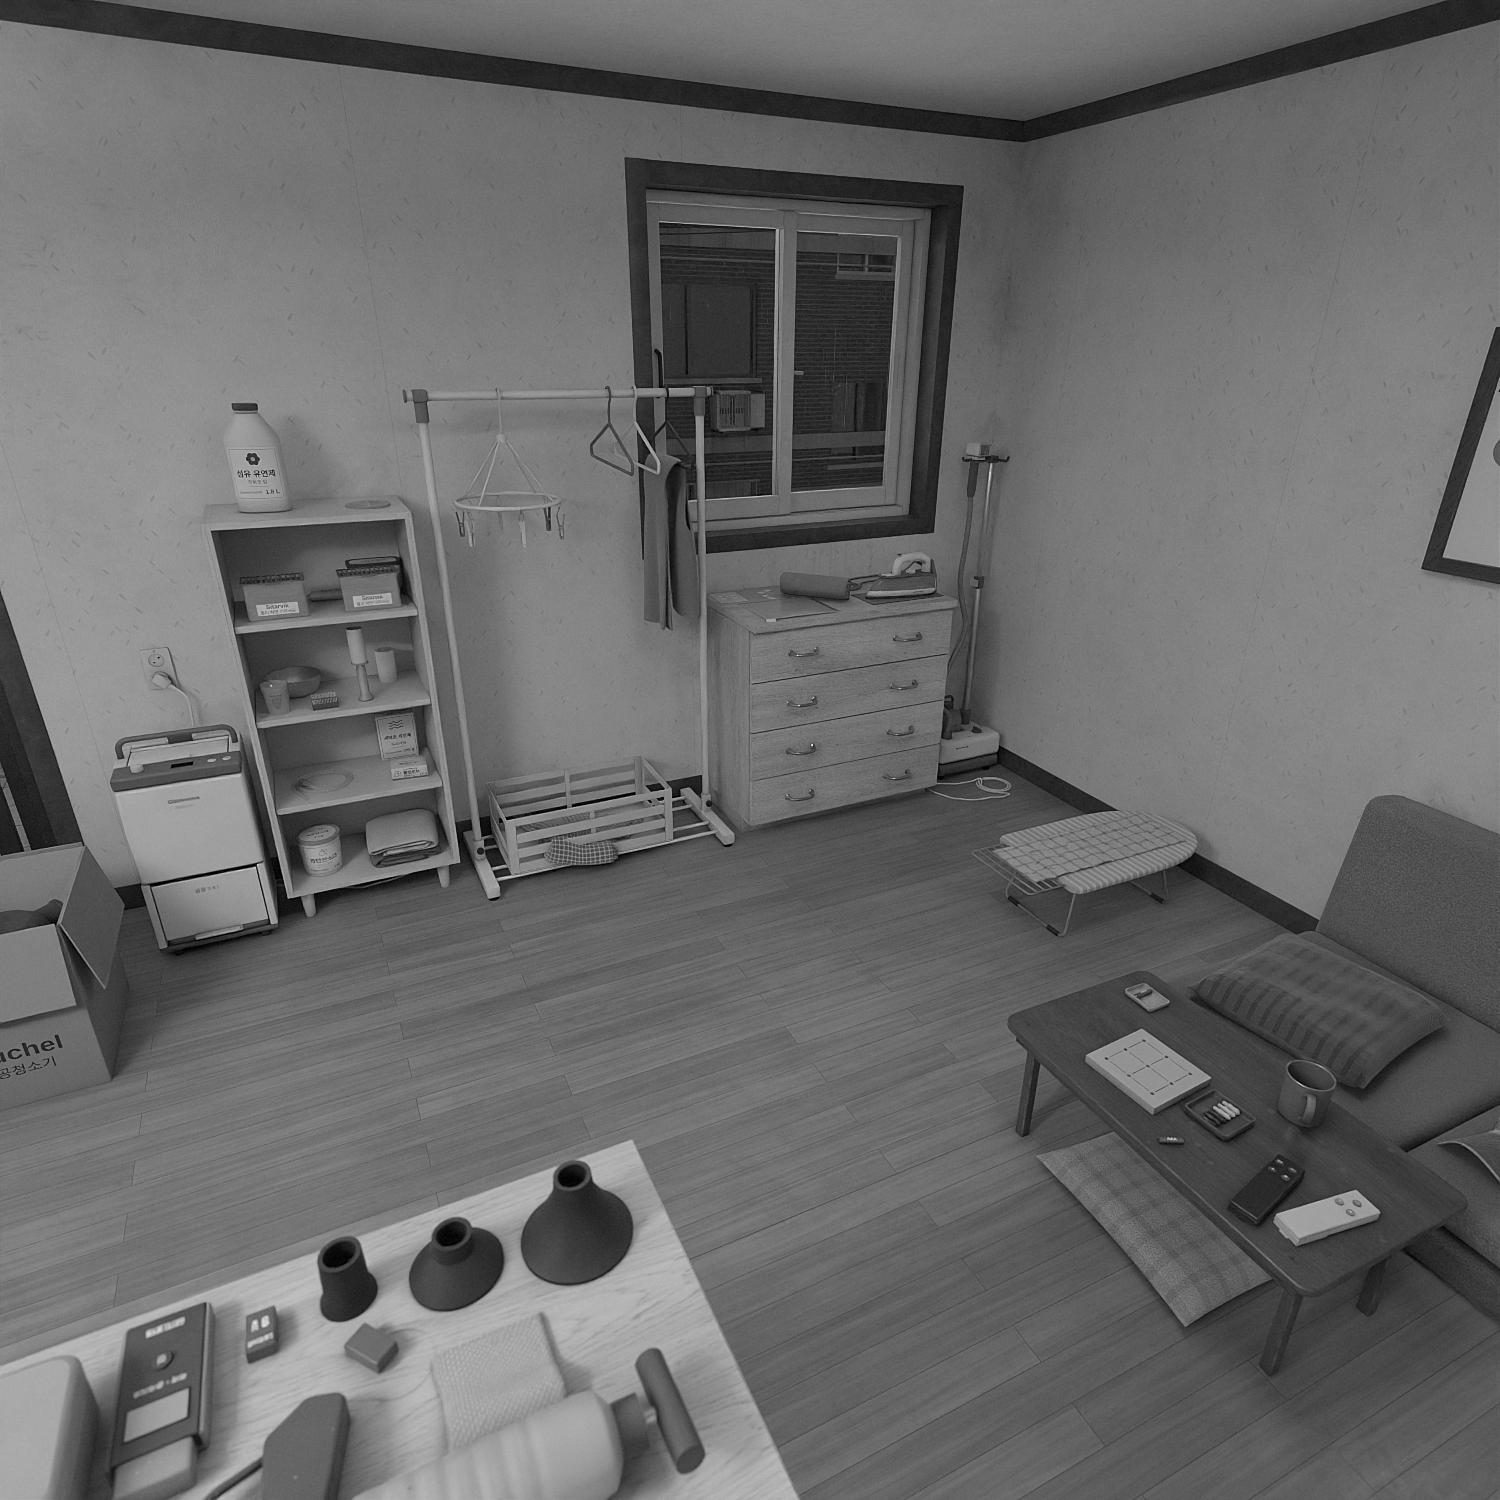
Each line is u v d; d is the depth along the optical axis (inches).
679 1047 94.70
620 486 124.00
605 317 115.56
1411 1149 76.15
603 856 123.75
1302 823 110.57
